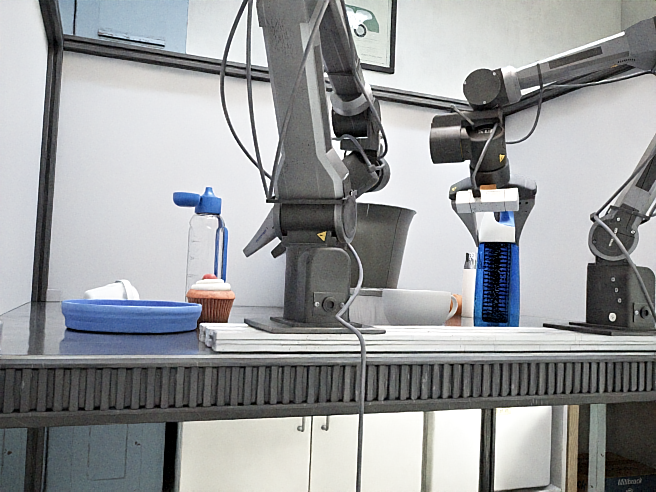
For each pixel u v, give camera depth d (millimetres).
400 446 1855
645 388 737
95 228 1407
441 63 2597
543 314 1587
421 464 1974
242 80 1542
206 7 2250
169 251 1465
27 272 1234
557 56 872
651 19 808
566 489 2147
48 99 1353
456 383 641
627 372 725
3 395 492
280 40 596
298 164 649
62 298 1378
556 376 689
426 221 1717
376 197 1664
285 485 1725
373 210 1256
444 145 920
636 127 1339
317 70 613
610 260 818
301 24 584
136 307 730
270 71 617
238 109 1536
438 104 1708
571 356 721
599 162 1435
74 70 1402
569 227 1516
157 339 690
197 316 805
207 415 588
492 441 1723
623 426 2812
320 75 622
